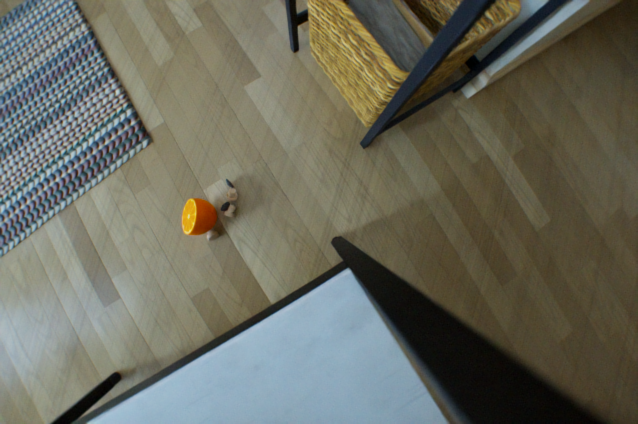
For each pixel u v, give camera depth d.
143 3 0.478
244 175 0.444
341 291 0.203
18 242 0.431
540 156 0.444
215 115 0.454
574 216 0.434
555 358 0.410
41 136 0.450
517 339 0.414
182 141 0.450
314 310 0.202
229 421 0.193
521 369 0.050
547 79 0.459
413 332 0.086
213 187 0.442
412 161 0.444
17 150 0.448
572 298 0.420
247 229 0.435
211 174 0.444
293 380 0.196
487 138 0.448
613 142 0.446
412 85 0.217
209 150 0.448
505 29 0.324
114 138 0.448
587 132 0.448
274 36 0.468
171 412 0.194
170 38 0.470
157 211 0.439
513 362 0.053
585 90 0.456
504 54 0.347
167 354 0.416
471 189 0.439
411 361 0.413
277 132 0.450
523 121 0.451
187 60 0.465
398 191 0.440
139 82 0.462
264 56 0.464
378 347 0.198
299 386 0.196
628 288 0.420
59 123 0.452
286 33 0.468
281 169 0.444
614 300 0.419
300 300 0.205
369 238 0.433
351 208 0.438
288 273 0.429
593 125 0.450
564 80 0.458
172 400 0.195
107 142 0.447
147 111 0.456
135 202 0.441
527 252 0.428
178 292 0.426
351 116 0.452
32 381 0.411
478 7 0.123
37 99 0.457
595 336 0.413
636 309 0.416
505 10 0.277
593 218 0.433
